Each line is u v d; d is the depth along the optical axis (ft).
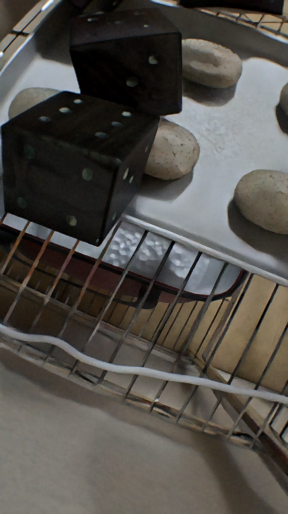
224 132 0.872
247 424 0.858
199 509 0.510
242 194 0.766
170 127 0.777
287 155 0.860
